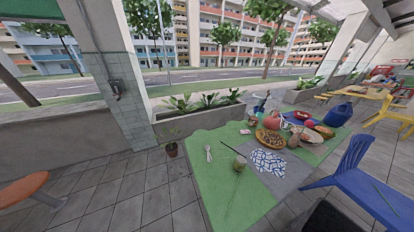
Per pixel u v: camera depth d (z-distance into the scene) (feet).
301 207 2.921
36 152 3.500
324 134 2.541
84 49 2.667
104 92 3.329
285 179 1.703
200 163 2.057
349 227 1.668
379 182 2.314
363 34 10.573
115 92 3.289
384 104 5.712
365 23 9.511
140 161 4.542
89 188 3.451
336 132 2.809
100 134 4.200
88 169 4.113
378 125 6.659
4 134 2.907
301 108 9.496
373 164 4.039
